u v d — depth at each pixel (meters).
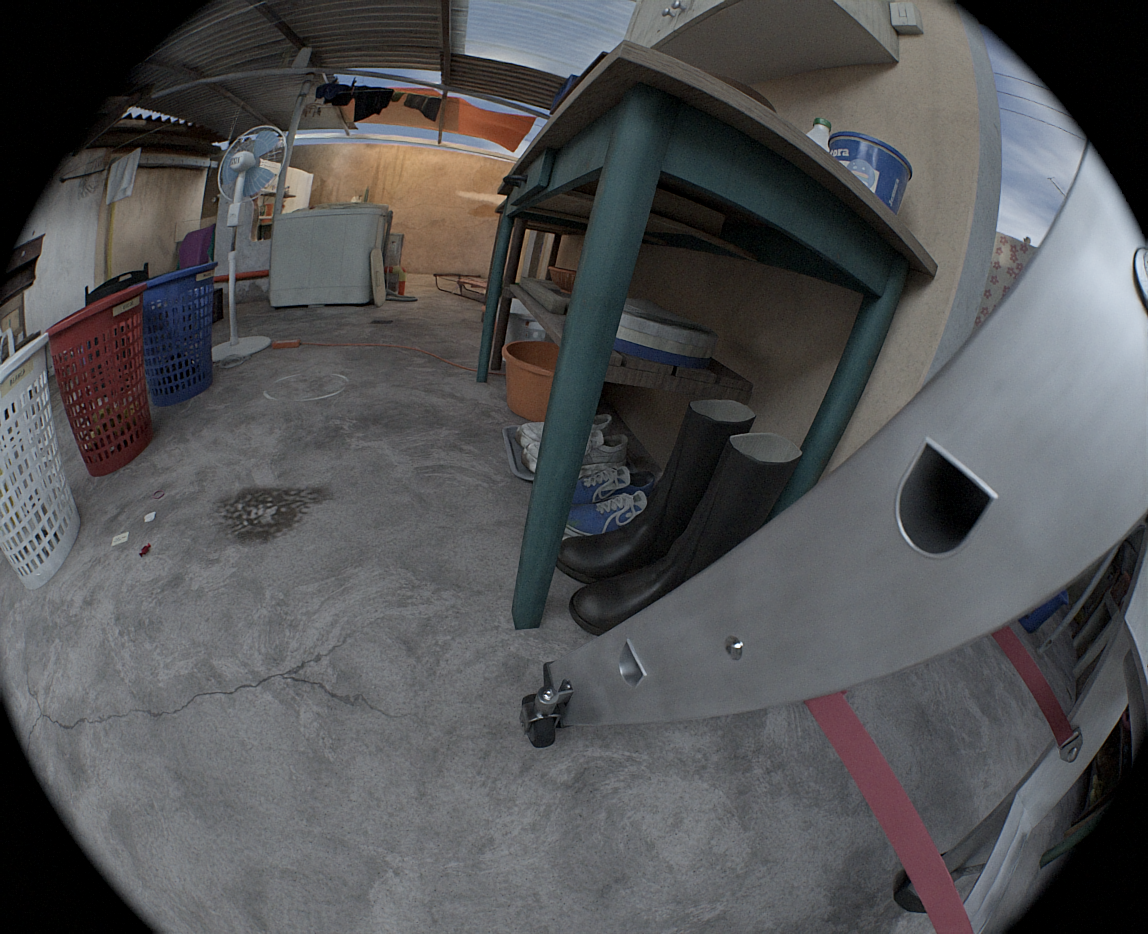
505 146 3.357
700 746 0.484
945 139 0.217
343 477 0.807
